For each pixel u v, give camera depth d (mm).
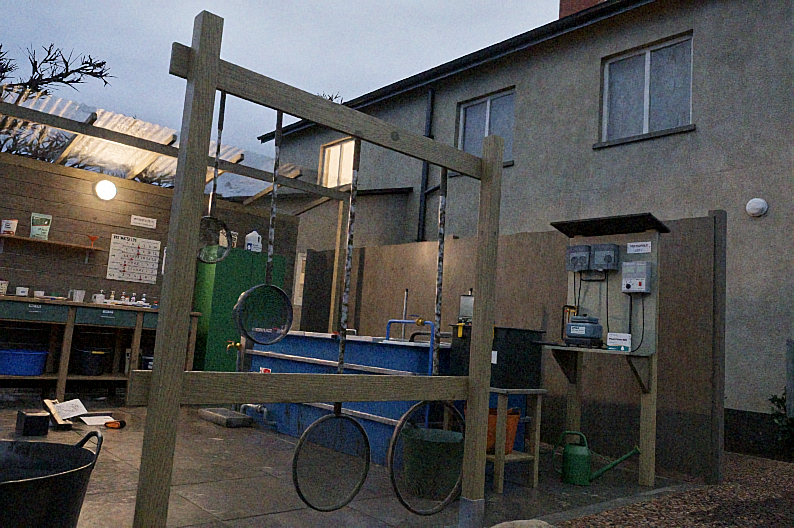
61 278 5962
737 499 3631
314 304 7677
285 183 6516
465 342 3645
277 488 3070
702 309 4196
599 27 8274
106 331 6216
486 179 2789
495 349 3472
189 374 1871
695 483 4012
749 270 6484
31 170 5824
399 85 10747
